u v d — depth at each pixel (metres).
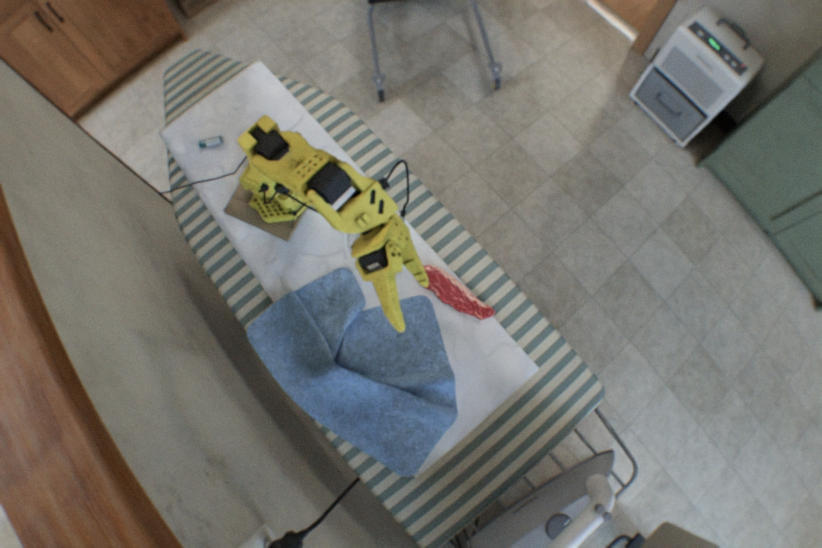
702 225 1.684
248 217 0.739
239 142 0.497
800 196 1.347
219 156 0.780
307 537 0.564
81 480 0.301
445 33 1.919
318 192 0.421
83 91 1.702
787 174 1.346
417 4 1.969
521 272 1.635
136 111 1.837
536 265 1.641
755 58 1.312
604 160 1.753
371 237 0.456
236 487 0.505
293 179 0.436
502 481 0.645
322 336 0.680
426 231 0.744
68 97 1.661
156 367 0.543
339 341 0.675
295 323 0.689
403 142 1.769
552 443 0.659
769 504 1.391
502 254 1.652
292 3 1.983
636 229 1.678
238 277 0.726
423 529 0.627
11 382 0.320
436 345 0.692
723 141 1.583
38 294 0.368
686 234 1.673
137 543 0.290
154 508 0.323
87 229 0.610
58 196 0.573
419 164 1.744
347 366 0.684
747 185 1.552
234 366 0.854
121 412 0.399
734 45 1.323
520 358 0.689
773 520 1.373
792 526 1.360
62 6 1.321
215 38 1.935
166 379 0.546
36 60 1.404
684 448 1.464
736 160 1.526
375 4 1.971
